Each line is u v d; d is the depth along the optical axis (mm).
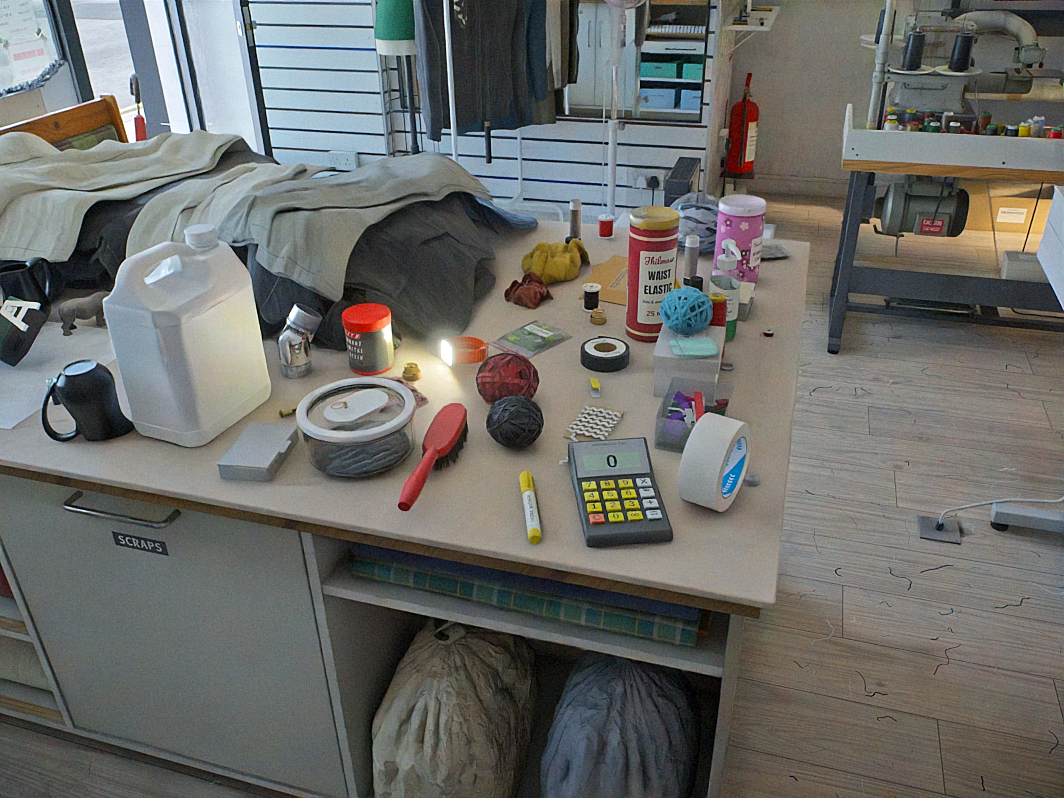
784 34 4545
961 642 2034
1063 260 1914
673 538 1075
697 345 1339
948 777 1731
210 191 1716
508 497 1154
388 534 1102
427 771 1409
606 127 4198
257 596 1397
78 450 1271
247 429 1265
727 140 4481
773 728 1839
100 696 1677
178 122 4894
